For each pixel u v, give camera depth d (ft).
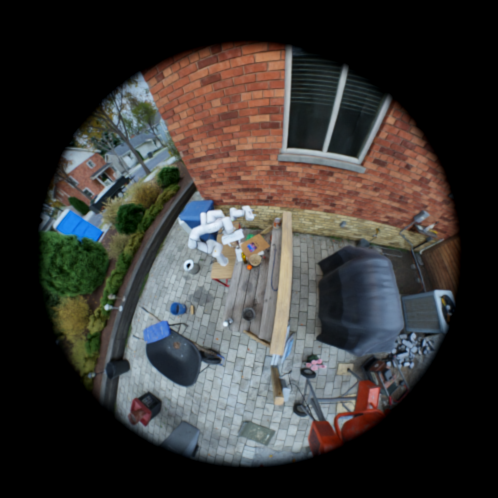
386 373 2.365
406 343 2.956
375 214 4.628
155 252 8.823
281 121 2.622
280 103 2.117
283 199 5.748
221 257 4.267
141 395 3.684
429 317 2.479
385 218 4.550
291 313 5.730
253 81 1.654
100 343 4.623
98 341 4.399
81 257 5.176
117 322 5.257
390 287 2.216
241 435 2.686
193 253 8.385
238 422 3.144
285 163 3.991
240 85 1.783
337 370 3.831
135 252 8.176
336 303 3.981
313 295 5.980
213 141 3.534
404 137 1.456
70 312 3.862
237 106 2.351
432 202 2.372
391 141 1.798
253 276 3.983
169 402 3.657
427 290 4.086
